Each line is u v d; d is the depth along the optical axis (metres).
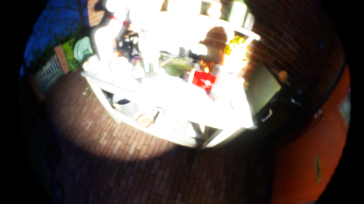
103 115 1.116
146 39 0.350
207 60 0.686
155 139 1.058
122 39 0.685
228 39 0.584
